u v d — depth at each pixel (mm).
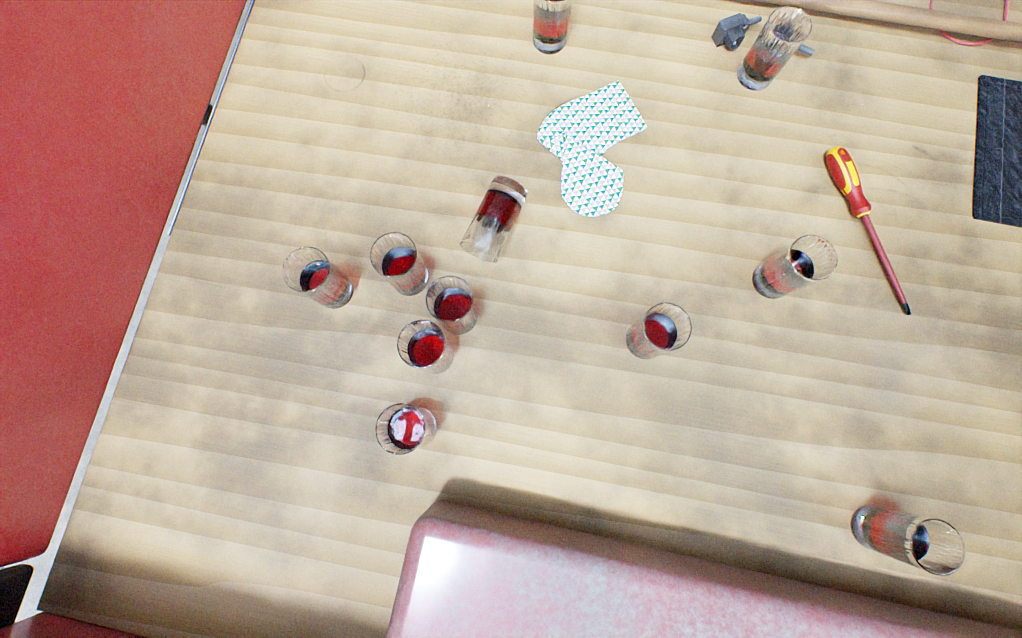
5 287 552
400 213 775
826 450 699
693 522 682
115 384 1499
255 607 668
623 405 714
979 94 798
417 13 845
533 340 734
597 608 535
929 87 807
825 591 618
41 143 559
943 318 733
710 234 762
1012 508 681
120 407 721
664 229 765
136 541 685
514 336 735
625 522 683
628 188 779
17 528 624
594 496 690
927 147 787
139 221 713
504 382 722
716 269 752
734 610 533
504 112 807
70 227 613
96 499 697
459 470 699
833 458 697
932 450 697
